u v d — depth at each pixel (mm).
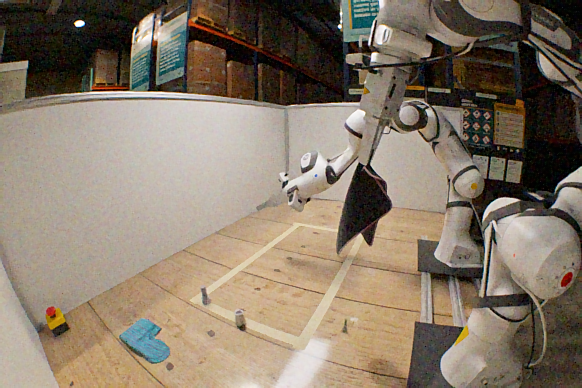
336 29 8973
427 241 1034
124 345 474
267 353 529
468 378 319
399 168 1578
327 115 1692
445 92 2419
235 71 5190
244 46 5681
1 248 300
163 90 4552
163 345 505
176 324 597
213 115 1148
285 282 841
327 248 1093
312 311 689
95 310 573
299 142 1842
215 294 758
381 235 1210
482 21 179
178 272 872
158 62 4145
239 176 1414
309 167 876
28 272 396
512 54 1933
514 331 282
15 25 2028
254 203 1589
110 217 711
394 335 568
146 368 423
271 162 1724
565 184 236
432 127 747
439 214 1484
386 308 681
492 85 2301
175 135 954
